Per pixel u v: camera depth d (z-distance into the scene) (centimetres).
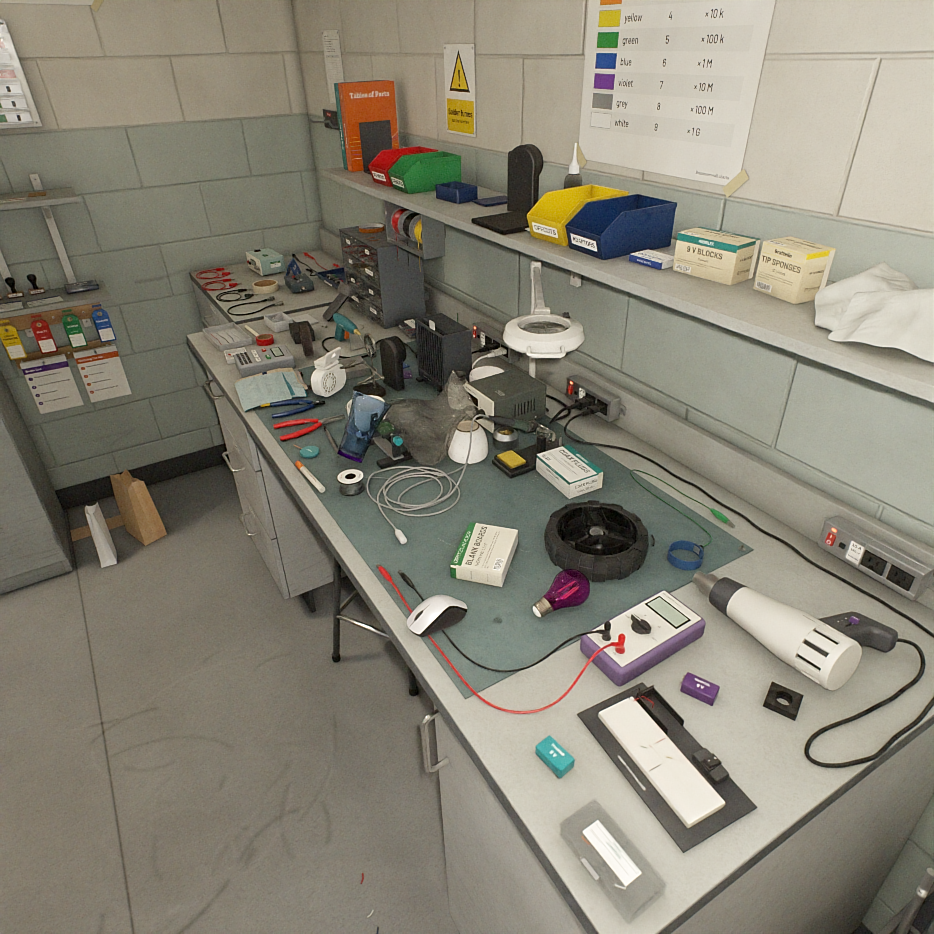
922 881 99.4
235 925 152.8
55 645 225.0
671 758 83.1
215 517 282.2
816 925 115.0
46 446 275.5
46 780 184.2
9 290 244.1
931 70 86.8
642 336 143.9
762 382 121.4
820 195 102.8
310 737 191.9
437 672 97.1
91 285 247.0
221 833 170.0
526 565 115.8
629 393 150.3
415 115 197.9
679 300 99.0
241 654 218.6
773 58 103.1
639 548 112.1
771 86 104.5
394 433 144.3
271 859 164.3
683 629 97.9
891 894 132.4
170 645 223.0
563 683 94.9
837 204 101.1
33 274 242.5
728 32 107.8
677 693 93.0
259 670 212.8
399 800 175.4
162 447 300.2
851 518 111.7
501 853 100.0
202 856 165.6
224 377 185.5
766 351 118.7
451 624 103.9
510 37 152.4
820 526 117.2
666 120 122.5
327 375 170.9
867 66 92.7
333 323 218.6
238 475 232.0
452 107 179.6
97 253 254.2
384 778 180.6
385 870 161.1
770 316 91.6
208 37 242.4
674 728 87.7
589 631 94.1
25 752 191.7
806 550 117.4
